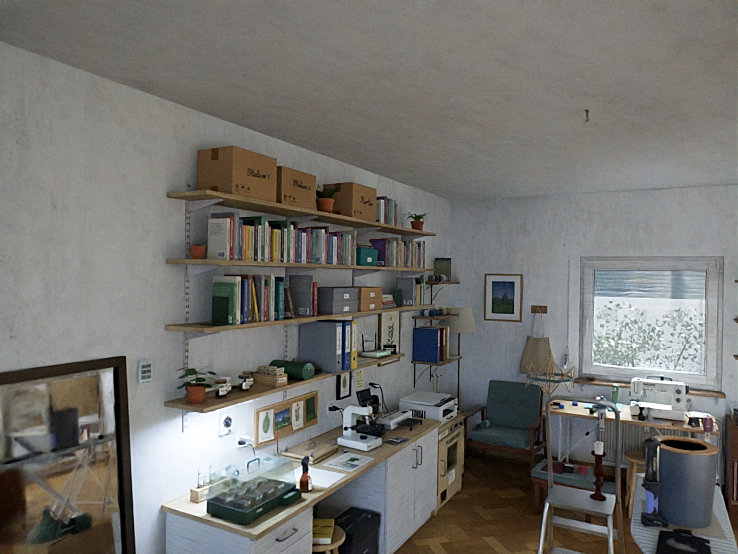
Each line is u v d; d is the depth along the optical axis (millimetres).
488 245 5869
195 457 2859
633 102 2594
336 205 3760
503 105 2671
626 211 5225
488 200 5872
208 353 2929
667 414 4488
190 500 2710
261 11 1747
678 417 4450
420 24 1821
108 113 2392
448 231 6021
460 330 5613
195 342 2848
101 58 2154
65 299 2234
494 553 3754
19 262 2075
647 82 2327
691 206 4967
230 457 3087
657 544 2053
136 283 2529
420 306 4696
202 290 2885
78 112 2271
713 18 1747
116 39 1975
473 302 5946
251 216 3211
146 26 1866
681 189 5006
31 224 2112
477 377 5920
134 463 2534
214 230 2728
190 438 2827
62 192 2217
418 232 4637
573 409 4800
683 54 2031
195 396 2618
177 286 2739
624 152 3629
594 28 1830
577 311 5433
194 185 2826
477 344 5922
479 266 5916
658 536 2117
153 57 2136
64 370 2195
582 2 1658
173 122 2702
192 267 2757
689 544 2004
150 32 1913
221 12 1758
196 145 2834
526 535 4023
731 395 4813
